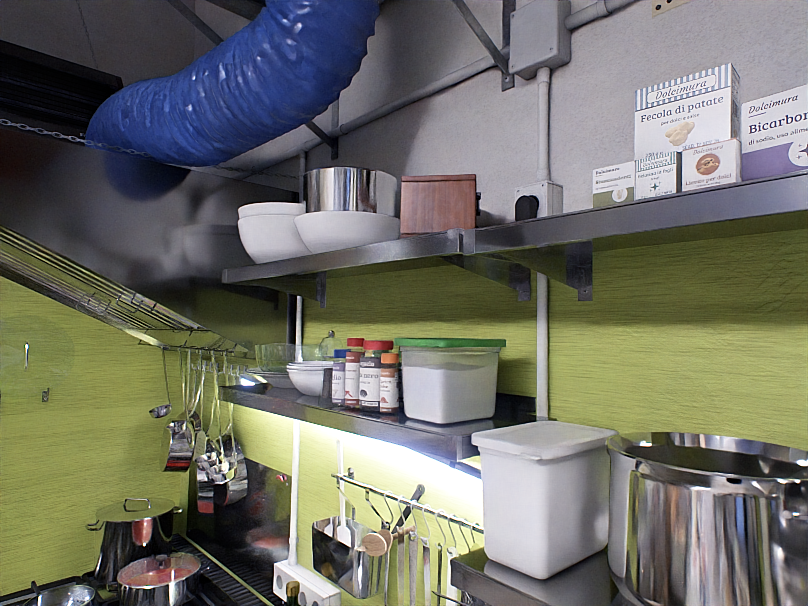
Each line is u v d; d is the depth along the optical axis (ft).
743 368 2.549
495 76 3.741
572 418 3.185
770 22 2.544
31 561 6.603
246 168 6.621
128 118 4.495
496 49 3.555
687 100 2.044
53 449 6.763
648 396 2.864
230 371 6.442
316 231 3.820
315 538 4.503
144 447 7.450
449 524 3.637
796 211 1.608
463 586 2.481
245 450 6.306
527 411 3.375
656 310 2.852
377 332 4.583
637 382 2.910
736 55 2.638
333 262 3.387
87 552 6.984
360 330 4.762
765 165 1.771
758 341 2.510
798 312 2.405
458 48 4.018
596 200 2.137
